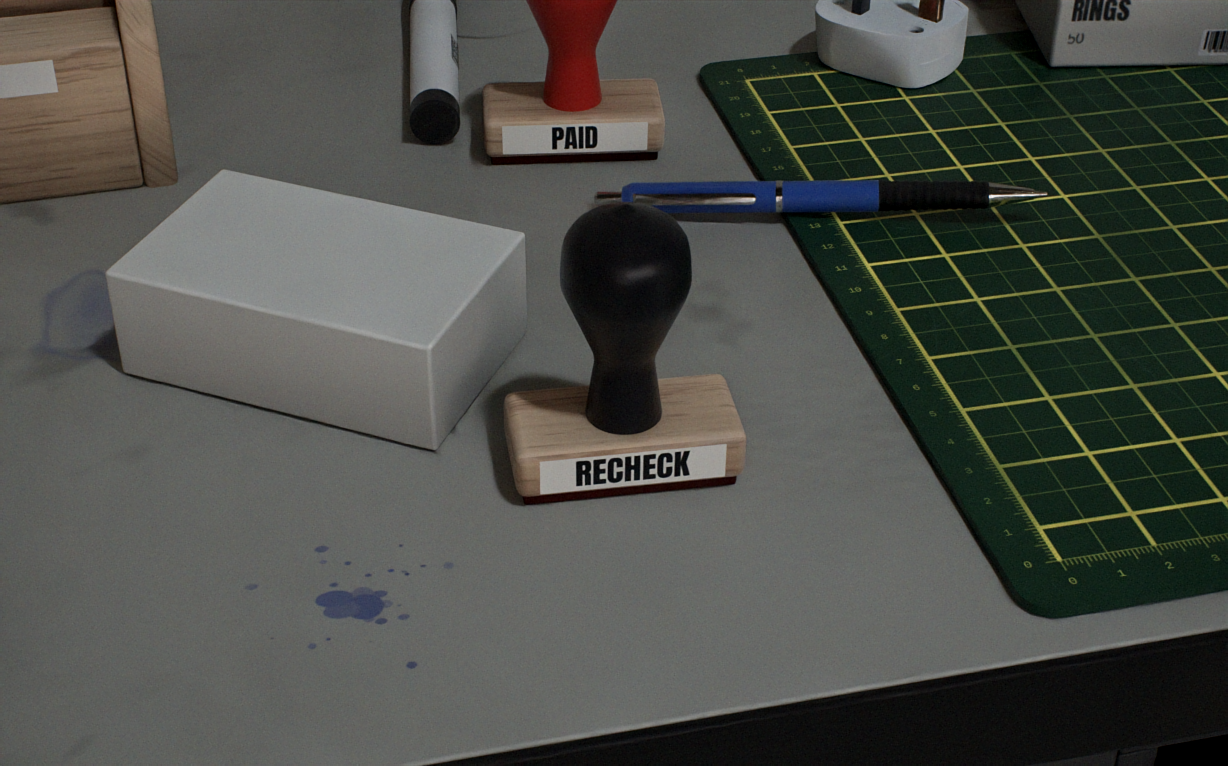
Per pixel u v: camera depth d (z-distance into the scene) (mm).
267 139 638
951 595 454
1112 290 558
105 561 462
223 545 468
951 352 532
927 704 433
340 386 497
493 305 513
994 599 453
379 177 618
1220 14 667
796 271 572
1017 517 473
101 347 537
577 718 420
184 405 515
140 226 592
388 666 433
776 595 454
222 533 471
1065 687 440
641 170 622
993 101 656
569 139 617
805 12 723
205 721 419
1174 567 458
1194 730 462
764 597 453
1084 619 447
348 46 697
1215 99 658
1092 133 638
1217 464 491
